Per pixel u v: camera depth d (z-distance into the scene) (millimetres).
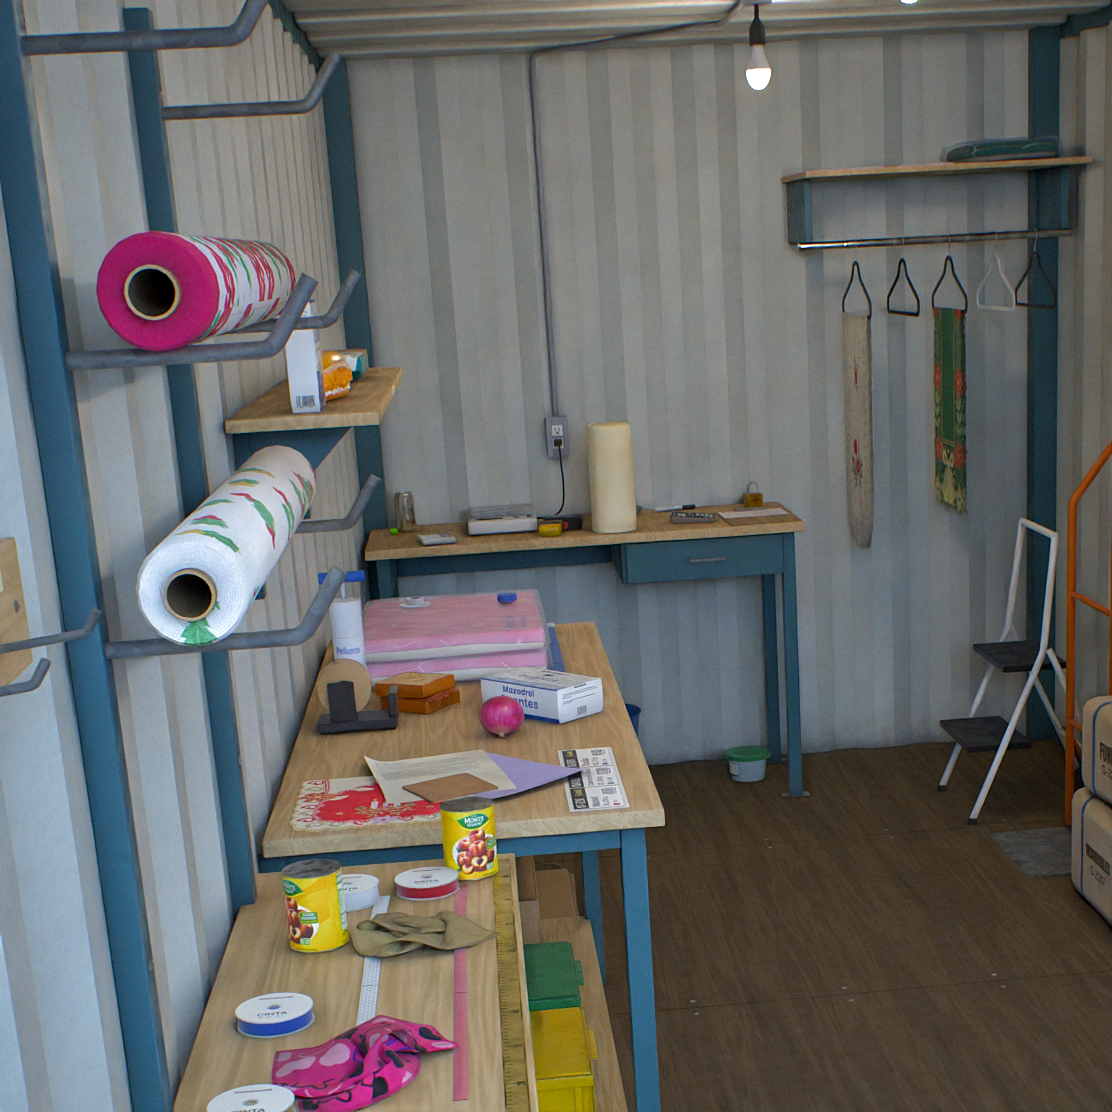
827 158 6159
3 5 1565
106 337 2065
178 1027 2261
